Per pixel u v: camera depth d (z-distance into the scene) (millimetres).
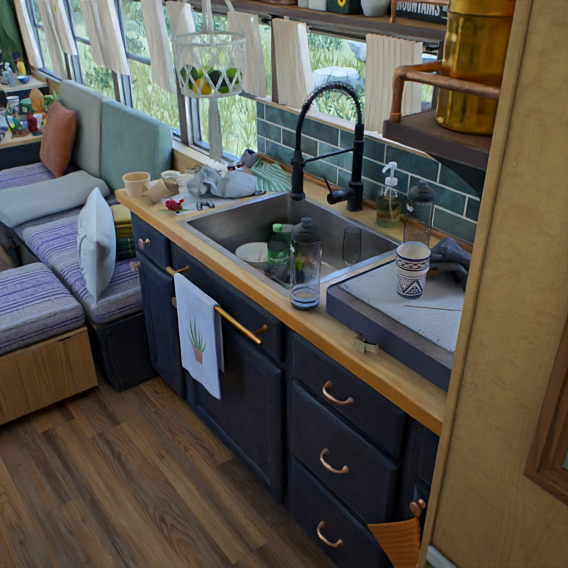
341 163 2135
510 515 803
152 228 2112
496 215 676
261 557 1943
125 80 3492
